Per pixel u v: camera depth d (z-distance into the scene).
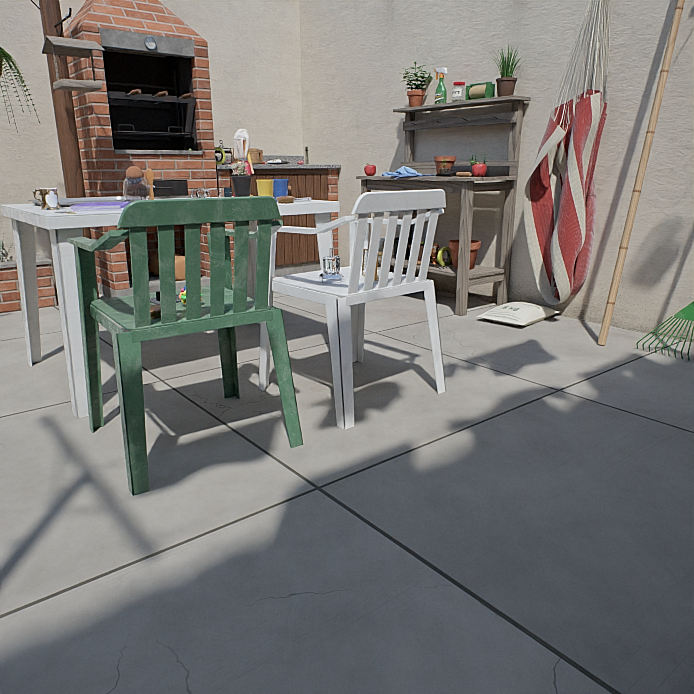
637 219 3.068
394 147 4.340
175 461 1.786
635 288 3.145
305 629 1.133
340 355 1.958
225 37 4.562
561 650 1.081
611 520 1.477
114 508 1.540
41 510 1.533
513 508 1.531
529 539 1.403
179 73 4.090
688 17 2.714
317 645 1.095
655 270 3.046
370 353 2.818
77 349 2.053
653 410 2.143
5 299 3.637
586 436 1.939
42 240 4.093
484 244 3.868
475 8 3.583
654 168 2.954
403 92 4.168
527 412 2.131
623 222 3.127
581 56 3.021
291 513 1.514
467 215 3.338
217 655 1.073
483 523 1.467
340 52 4.601
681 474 1.696
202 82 3.956
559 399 2.249
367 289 2.005
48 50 3.154
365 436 1.946
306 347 2.919
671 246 2.962
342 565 1.315
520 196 3.587
